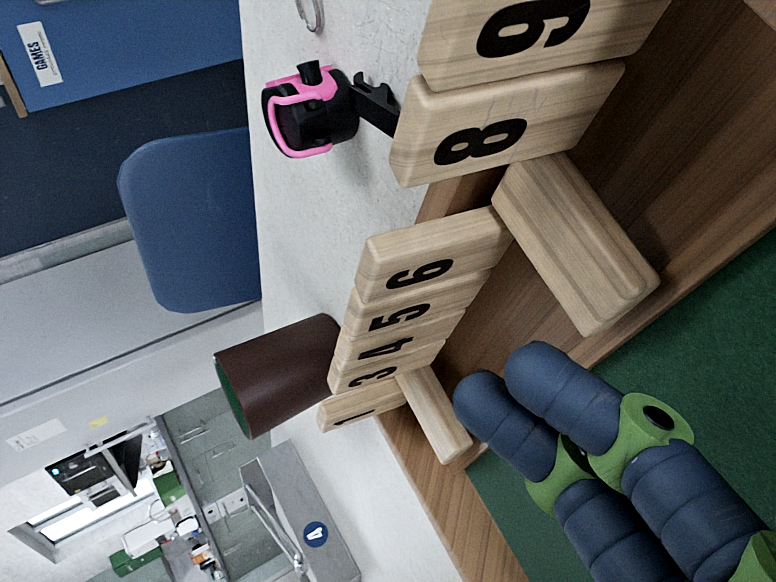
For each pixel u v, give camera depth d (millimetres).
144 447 4993
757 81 132
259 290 1091
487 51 118
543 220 172
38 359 2784
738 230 139
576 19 120
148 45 2012
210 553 6374
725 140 142
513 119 141
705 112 144
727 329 160
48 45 1855
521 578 324
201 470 4401
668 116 153
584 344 200
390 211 323
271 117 314
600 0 119
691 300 166
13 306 2911
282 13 348
